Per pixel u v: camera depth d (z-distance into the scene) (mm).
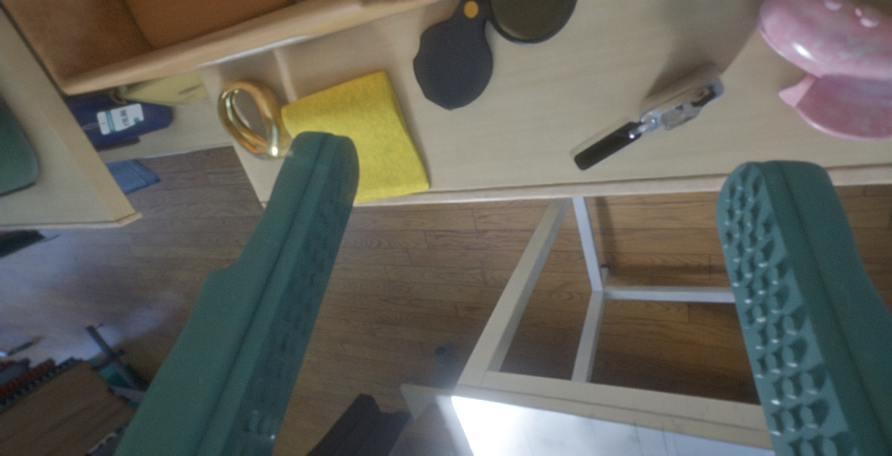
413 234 1488
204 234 2038
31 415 2029
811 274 68
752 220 79
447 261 1483
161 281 2449
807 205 74
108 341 3241
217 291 71
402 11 290
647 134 276
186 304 2463
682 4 238
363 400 1768
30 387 2102
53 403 2090
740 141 258
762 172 79
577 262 1269
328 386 2253
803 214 73
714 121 258
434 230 1439
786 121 245
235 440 62
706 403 386
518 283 638
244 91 402
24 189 391
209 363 65
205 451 59
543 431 441
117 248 2464
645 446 391
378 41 322
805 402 64
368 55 331
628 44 257
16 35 343
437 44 295
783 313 70
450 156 343
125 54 346
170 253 2255
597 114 282
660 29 247
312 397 2384
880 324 63
